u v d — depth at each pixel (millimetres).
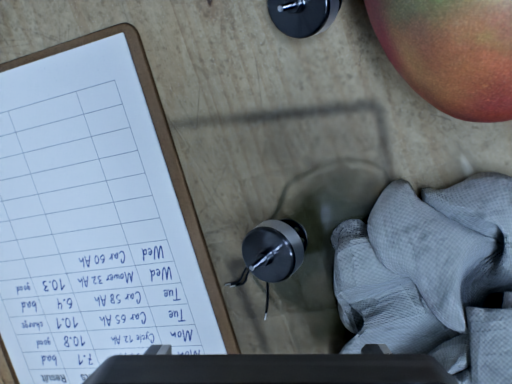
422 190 403
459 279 378
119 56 477
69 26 495
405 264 386
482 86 302
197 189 488
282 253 436
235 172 470
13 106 534
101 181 518
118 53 477
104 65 485
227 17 438
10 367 634
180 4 450
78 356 586
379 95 410
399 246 385
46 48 506
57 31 501
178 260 508
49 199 547
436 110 398
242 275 489
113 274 541
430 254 377
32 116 529
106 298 552
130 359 221
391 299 428
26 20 510
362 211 436
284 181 455
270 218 468
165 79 472
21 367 624
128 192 509
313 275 466
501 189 372
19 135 541
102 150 509
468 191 378
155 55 470
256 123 451
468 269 399
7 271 594
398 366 214
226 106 458
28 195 556
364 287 421
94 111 501
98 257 542
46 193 546
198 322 517
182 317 522
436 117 399
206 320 513
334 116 426
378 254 398
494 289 407
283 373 210
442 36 297
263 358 221
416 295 428
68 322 579
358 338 428
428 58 306
